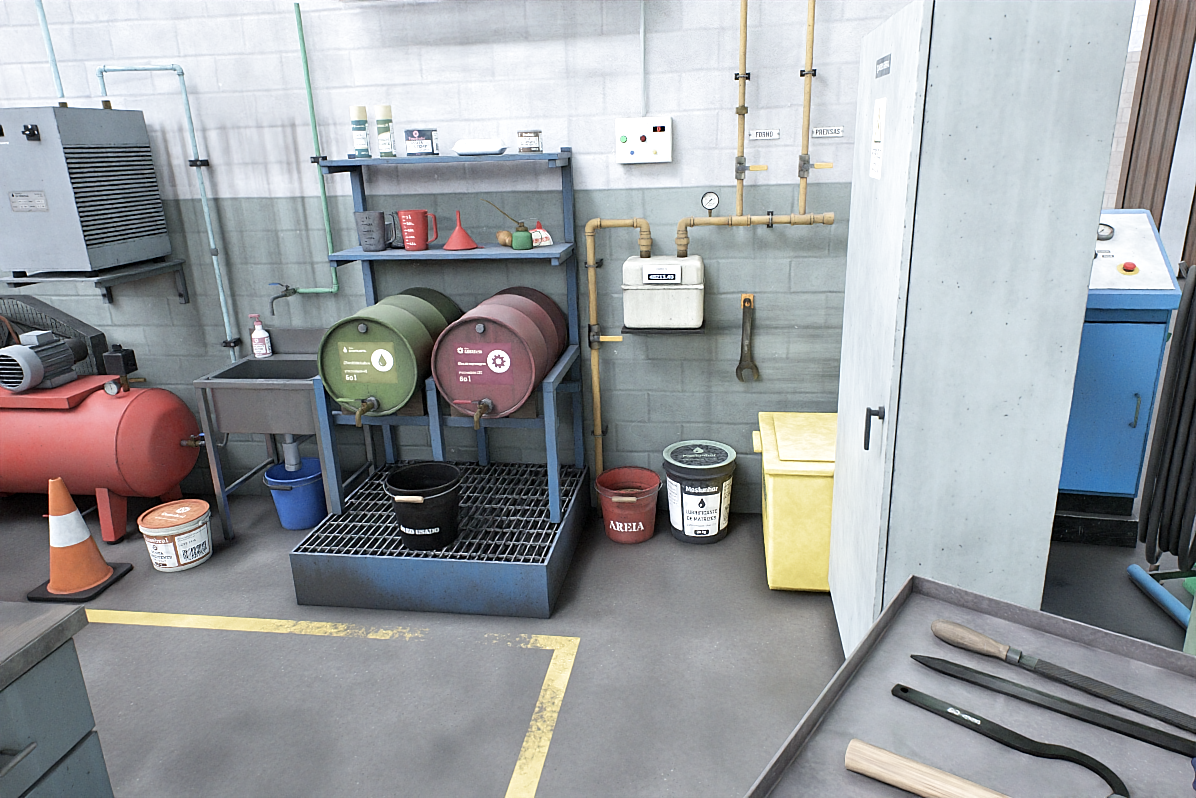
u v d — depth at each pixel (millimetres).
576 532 3382
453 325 2892
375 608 2986
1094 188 1644
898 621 1154
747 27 3032
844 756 910
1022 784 866
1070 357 1751
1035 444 1820
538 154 2987
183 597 3121
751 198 3217
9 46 3500
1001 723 954
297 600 3029
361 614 2959
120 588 3205
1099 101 1596
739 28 3037
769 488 2843
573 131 3244
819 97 3067
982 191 1676
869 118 2168
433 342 3152
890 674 1043
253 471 3739
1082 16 1557
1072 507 3286
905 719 964
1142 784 863
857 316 2306
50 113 3010
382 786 2166
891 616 1154
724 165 3194
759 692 2471
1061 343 1745
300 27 3246
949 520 1906
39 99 3553
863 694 1008
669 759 2220
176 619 2975
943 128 1652
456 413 3088
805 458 2834
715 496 3292
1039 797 849
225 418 3404
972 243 1710
